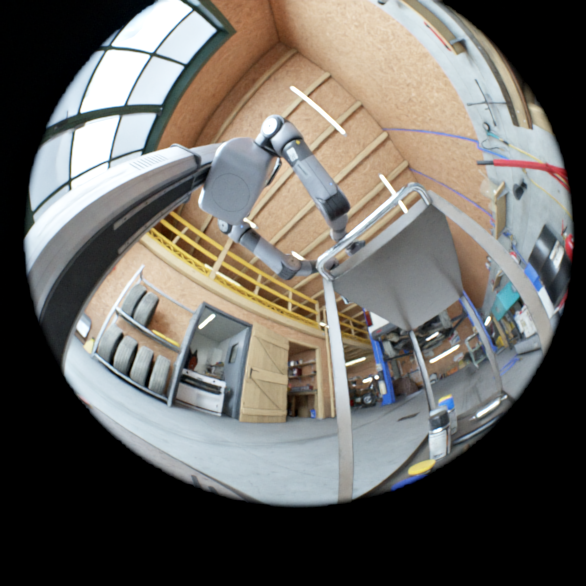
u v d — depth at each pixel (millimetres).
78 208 80
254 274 5462
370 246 404
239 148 439
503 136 437
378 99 2035
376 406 2962
